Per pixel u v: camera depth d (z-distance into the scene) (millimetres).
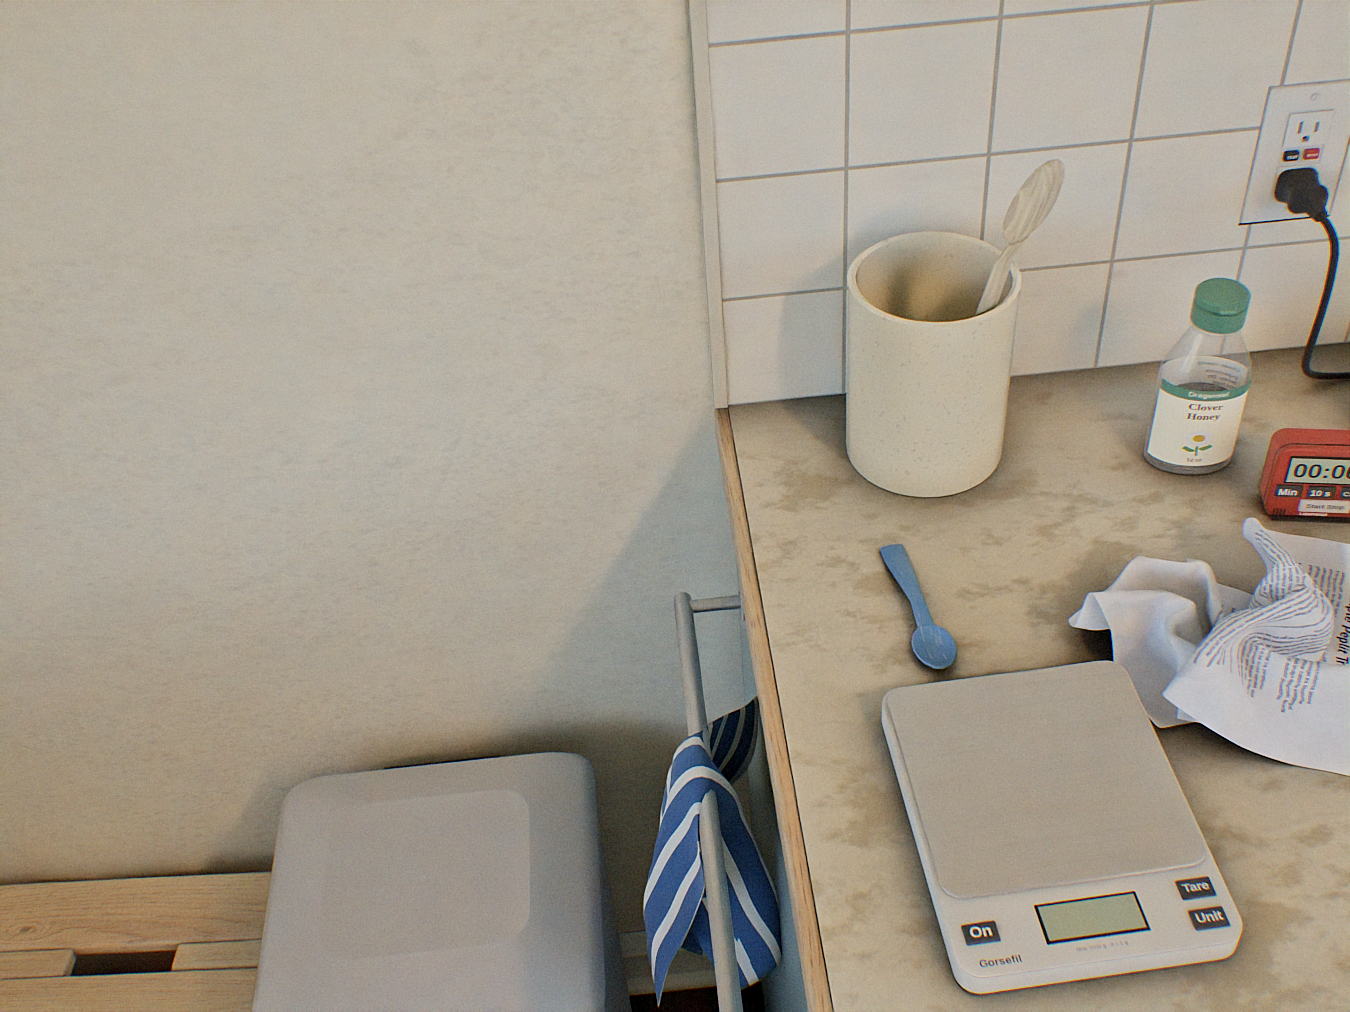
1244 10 1046
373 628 1396
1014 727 943
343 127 1052
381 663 1430
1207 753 948
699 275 1161
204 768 1513
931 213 1137
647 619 1420
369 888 1324
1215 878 856
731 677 1488
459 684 1460
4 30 984
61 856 1591
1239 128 1110
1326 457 1063
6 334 1143
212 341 1164
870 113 1075
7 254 1097
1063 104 1084
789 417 1230
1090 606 991
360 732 1496
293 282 1134
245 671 1421
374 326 1167
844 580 1084
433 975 1261
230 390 1197
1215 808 916
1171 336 1238
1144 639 998
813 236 1142
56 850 1583
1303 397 1208
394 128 1056
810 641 1041
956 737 940
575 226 1122
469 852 1346
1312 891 869
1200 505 1120
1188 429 1115
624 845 1665
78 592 1333
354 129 1053
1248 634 953
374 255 1124
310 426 1229
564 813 1381
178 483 1258
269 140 1053
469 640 1419
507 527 1324
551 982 1254
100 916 1550
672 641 1444
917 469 1125
